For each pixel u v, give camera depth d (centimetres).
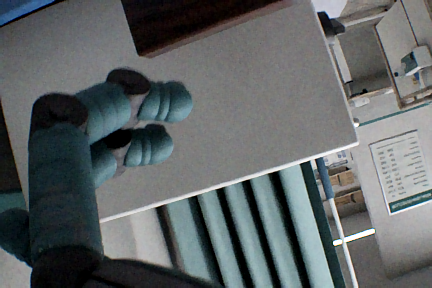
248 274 124.2
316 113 37.7
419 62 228.8
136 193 38.9
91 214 8.7
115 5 39.7
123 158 12.9
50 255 7.7
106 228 78.5
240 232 107.4
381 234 431.2
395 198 430.2
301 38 38.0
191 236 112.2
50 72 40.0
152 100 12.3
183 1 25.8
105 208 39.2
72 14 40.0
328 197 113.4
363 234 645.7
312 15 38.0
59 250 7.8
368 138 435.4
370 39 438.0
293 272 108.9
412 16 236.7
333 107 37.6
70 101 10.6
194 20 25.8
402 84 289.3
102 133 11.3
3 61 40.6
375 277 449.4
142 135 13.1
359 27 439.3
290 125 37.9
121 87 11.8
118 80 12.0
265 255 112.0
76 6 40.0
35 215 8.4
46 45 40.2
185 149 38.7
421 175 428.4
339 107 37.6
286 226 112.4
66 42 40.0
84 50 39.8
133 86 12.0
